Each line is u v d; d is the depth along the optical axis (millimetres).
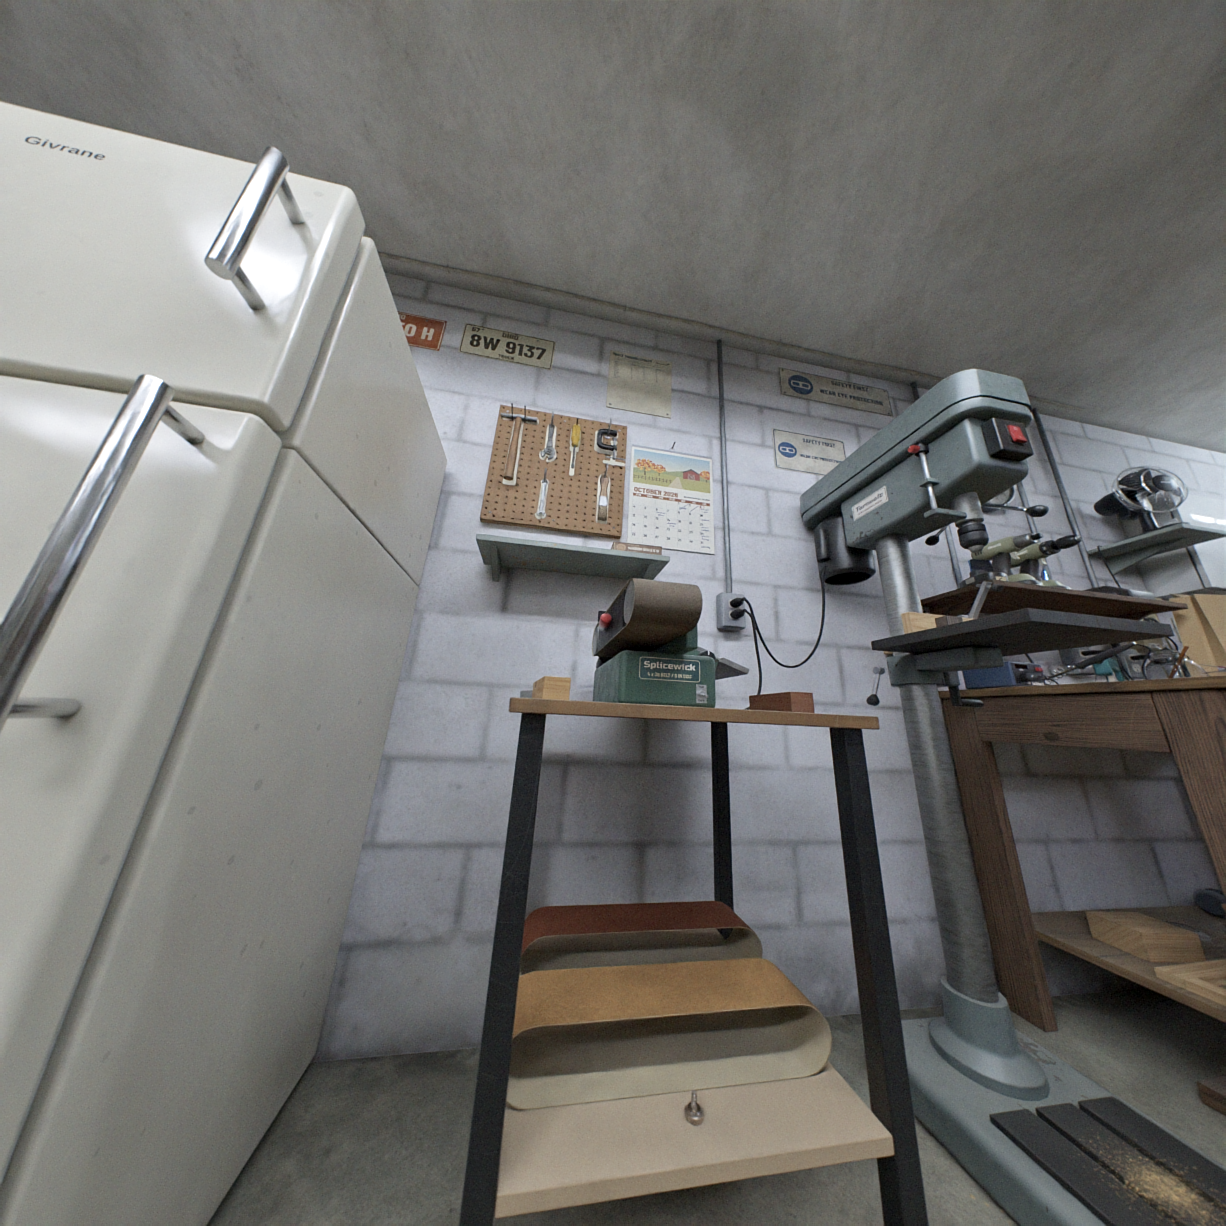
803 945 949
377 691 807
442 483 1131
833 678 1179
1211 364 1501
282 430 457
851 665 1204
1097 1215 492
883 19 804
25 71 925
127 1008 342
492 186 1089
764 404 1465
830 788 1077
